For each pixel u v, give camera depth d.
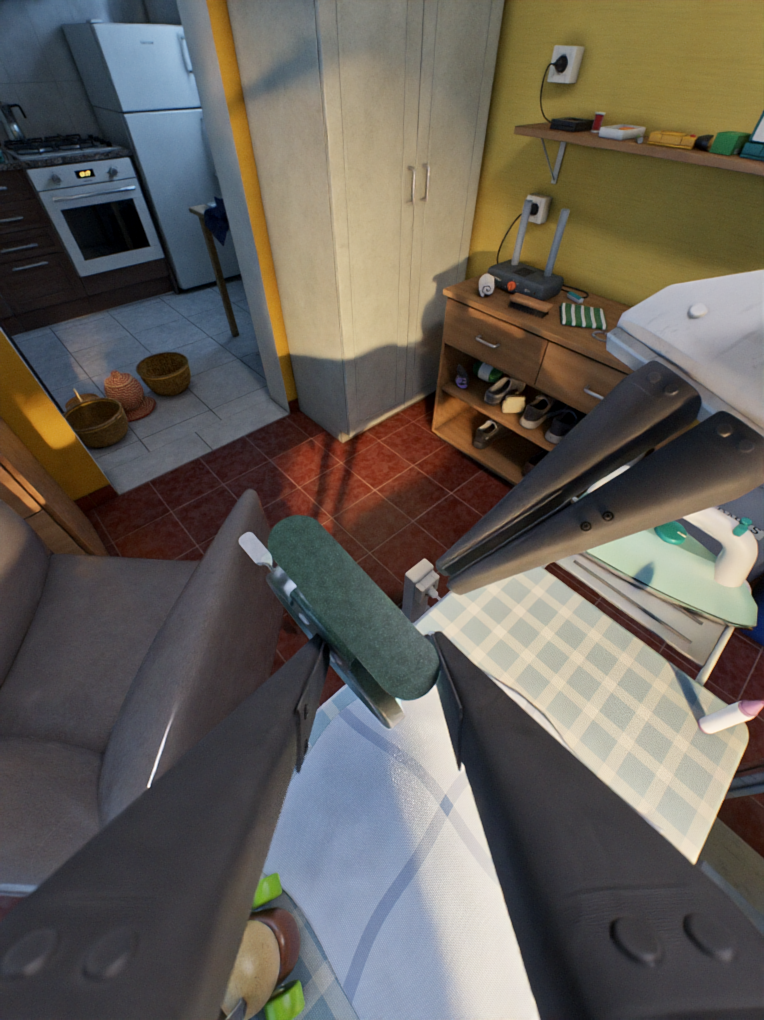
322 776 0.429
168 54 2.449
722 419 0.135
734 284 0.148
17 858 0.496
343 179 1.280
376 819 0.406
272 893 0.346
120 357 2.643
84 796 0.578
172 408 2.296
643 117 1.221
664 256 1.361
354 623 0.127
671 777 0.435
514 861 0.058
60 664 0.871
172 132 2.670
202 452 2.061
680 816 0.412
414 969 0.340
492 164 1.609
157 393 2.323
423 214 1.567
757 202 1.140
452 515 1.823
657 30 1.107
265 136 1.365
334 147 1.206
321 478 1.957
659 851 0.054
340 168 1.254
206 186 2.968
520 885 0.055
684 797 0.423
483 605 0.564
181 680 0.641
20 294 2.655
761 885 0.919
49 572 1.075
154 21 2.672
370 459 2.052
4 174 2.311
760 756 1.223
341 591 0.132
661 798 0.422
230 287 3.404
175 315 3.049
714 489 0.130
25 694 0.838
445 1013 0.324
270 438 2.142
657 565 0.563
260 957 0.287
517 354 1.487
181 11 1.261
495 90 1.468
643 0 1.096
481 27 1.297
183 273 3.191
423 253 1.676
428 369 2.159
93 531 1.655
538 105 1.398
